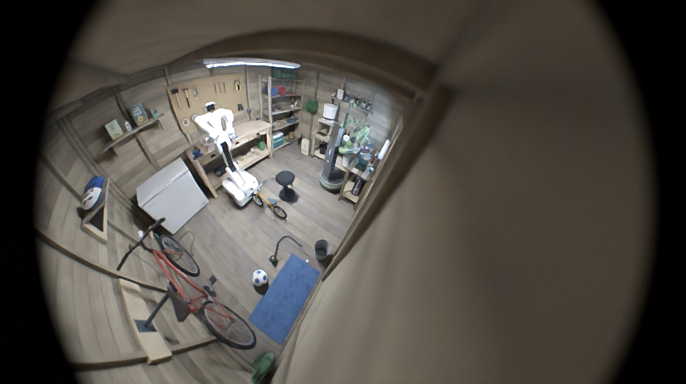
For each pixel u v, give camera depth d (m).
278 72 1.935
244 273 1.414
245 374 0.647
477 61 0.054
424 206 0.152
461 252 0.068
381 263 0.199
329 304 0.415
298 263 1.780
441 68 0.160
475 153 0.085
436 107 0.192
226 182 1.745
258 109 2.345
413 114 0.533
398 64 0.223
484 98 0.082
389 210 0.317
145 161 0.648
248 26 0.177
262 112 2.495
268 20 0.158
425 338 0.056
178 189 1.078
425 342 0.054
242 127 2.025
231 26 0.152
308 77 2.575
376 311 0.130
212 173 1.864
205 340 0.607
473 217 0.073
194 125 1.209
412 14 0.077
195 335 0.570
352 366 0.095
